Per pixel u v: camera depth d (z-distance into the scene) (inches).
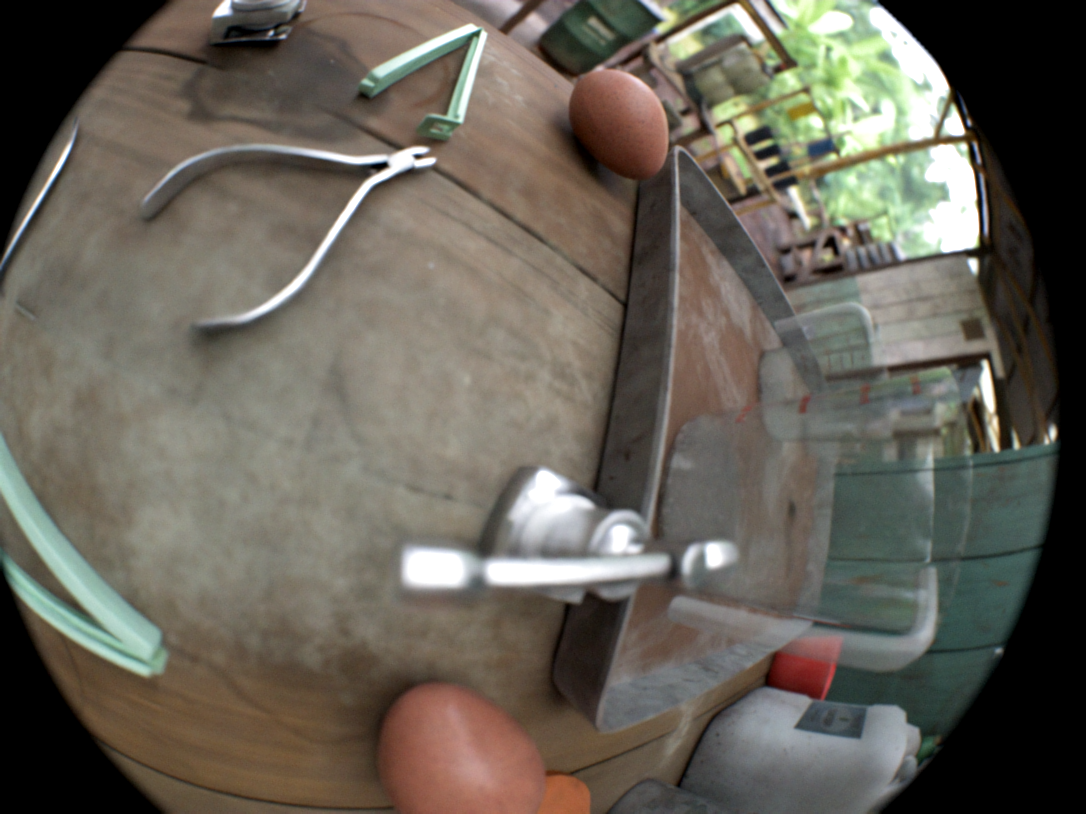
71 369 2.38
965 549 11.01
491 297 6.34
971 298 56.67
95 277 2.56
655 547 3.94
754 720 9.66
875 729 6.05
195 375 3.57
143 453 3.06
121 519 2.74
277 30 3.55
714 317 11.25
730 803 7.38
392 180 5.36
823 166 69.21
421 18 5.72
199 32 2.65
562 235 7.51
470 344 6.00
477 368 6.07
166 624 2.87
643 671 7.78
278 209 4.27
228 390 3.83
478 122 6.47
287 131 4.21
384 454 5.03
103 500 2.62
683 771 9.83
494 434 6.11
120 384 2.89
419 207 5.64
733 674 8.28
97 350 2.66
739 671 8.54
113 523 2.67
